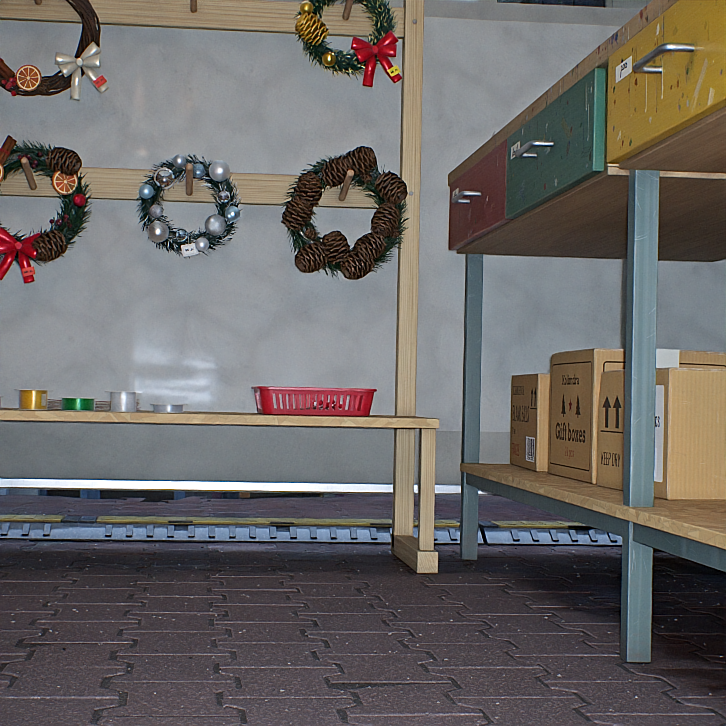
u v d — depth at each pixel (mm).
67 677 1921
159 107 3568
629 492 2125
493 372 3649
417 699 1837
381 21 3438
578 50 3678
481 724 1708
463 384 3444
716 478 2286
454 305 3639
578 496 2363
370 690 1891
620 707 1811
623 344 3687
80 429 3539
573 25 3678
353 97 3621
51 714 1704
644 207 2132
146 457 3556
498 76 3658
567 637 2336
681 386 2277
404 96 3510
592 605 2702
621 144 2034
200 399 3571
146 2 3456
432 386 3635
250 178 3476
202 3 3470
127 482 3535
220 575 3023
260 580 2959
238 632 2316
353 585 2912
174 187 3456
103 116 3551
